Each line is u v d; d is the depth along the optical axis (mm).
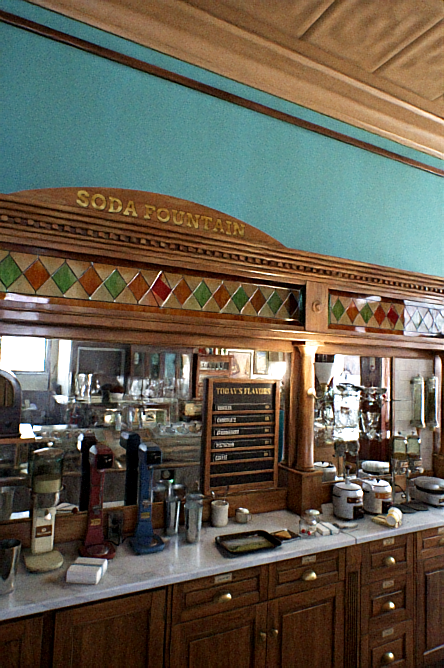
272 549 2106
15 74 2141
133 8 2357
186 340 2442
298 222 2914
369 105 3158
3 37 2124
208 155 2621
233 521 2461
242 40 2598
